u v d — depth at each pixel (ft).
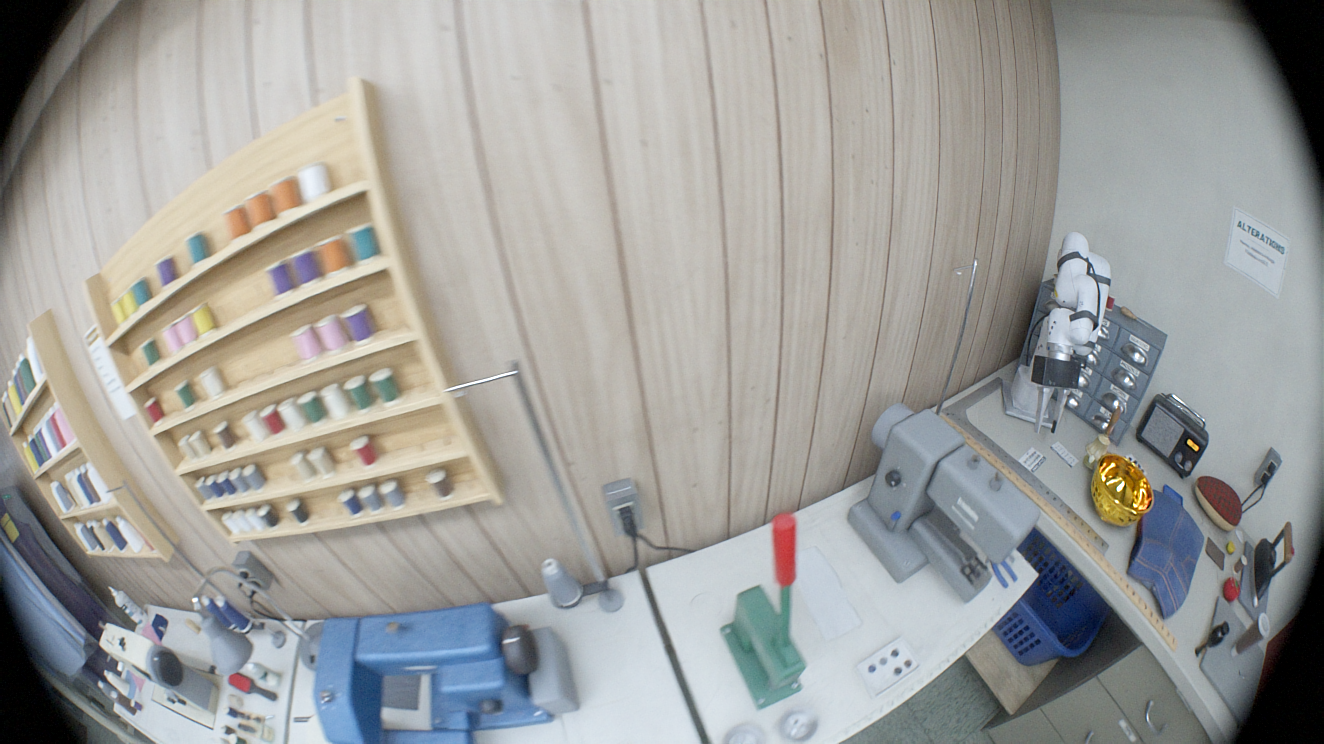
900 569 2.090
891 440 2.220
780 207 1.776
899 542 2.240
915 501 2.088
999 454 2.336
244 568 1.579
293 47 0.769
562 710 1.653
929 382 2.906
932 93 1.659
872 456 3.108
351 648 1.353
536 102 1.269
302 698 1.400
